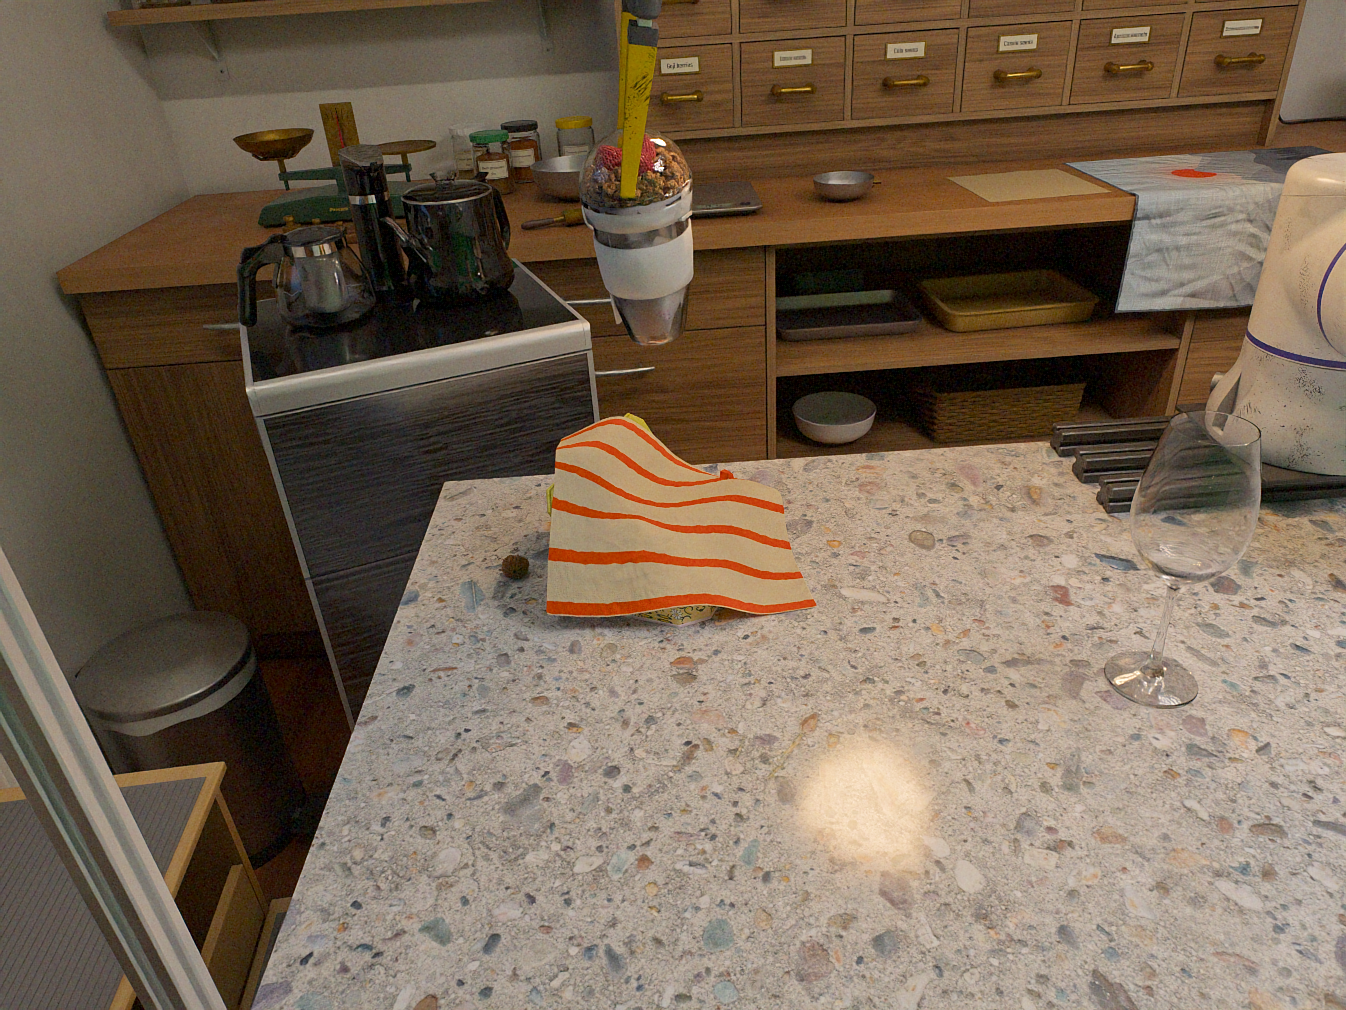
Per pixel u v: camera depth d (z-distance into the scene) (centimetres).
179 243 172.4
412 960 59.2
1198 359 181.1
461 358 121.6
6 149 152.4
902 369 238.6
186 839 103.6
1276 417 97.9
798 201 173.4
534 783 71.4
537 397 128.2
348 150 132.1
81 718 35.0
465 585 94.9
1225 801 66.3
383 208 136.0
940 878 62.2
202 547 190.9
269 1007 57.0
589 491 91.5
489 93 206.0
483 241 132.3
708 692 79.1
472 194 129.3
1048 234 225.4
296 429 117.1
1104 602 86.6
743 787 69.9
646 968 57.8
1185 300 170.9
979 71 182.0
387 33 199.3
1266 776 68.0
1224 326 178.0
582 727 76.3
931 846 64.4
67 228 167.1
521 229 166.9
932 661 80.9
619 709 77.9
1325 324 88.6
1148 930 58.1
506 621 89.3
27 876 100.3
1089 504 101.5
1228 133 192.9
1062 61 181.9
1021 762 70.5
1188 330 177.9
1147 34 180.1
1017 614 85.8
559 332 125.7
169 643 151.1
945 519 100.5
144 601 182.8
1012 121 189.7
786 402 225.3
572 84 205.9
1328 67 211.7
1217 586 87.7
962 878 62.1
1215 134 192.9
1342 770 68.1
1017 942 57.9
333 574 127.6
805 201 173.0
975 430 201.1
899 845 64.6
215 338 169.7
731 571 89.8
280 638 208.7
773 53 178.5
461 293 132.5
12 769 33.8
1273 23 180.3
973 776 69.6
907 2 175.6
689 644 84.8
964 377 218.8
